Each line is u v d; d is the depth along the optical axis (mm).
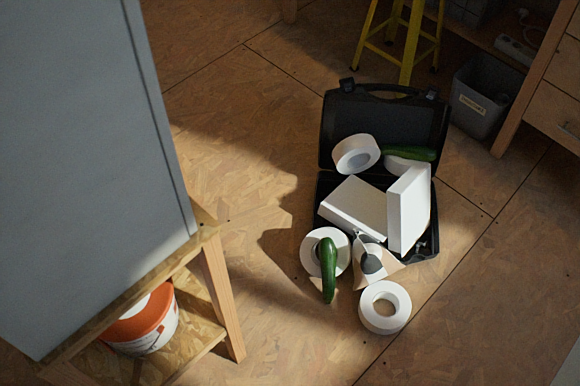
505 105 1783
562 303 1444
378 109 1563
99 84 448
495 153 1763
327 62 2054
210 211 1623
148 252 683
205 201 1645
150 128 538
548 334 1386
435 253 1530
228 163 1739
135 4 426
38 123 419
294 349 1364
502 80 1801
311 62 2052
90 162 498
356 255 1418
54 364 637
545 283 1485
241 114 1874
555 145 1821
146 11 2254
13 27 348
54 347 639
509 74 1765
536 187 1703
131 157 543
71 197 506
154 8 2268
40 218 487
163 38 2135
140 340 957
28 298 542
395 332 1396
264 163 1741
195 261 1517
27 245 494
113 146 511
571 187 1705
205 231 757
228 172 1716
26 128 412
